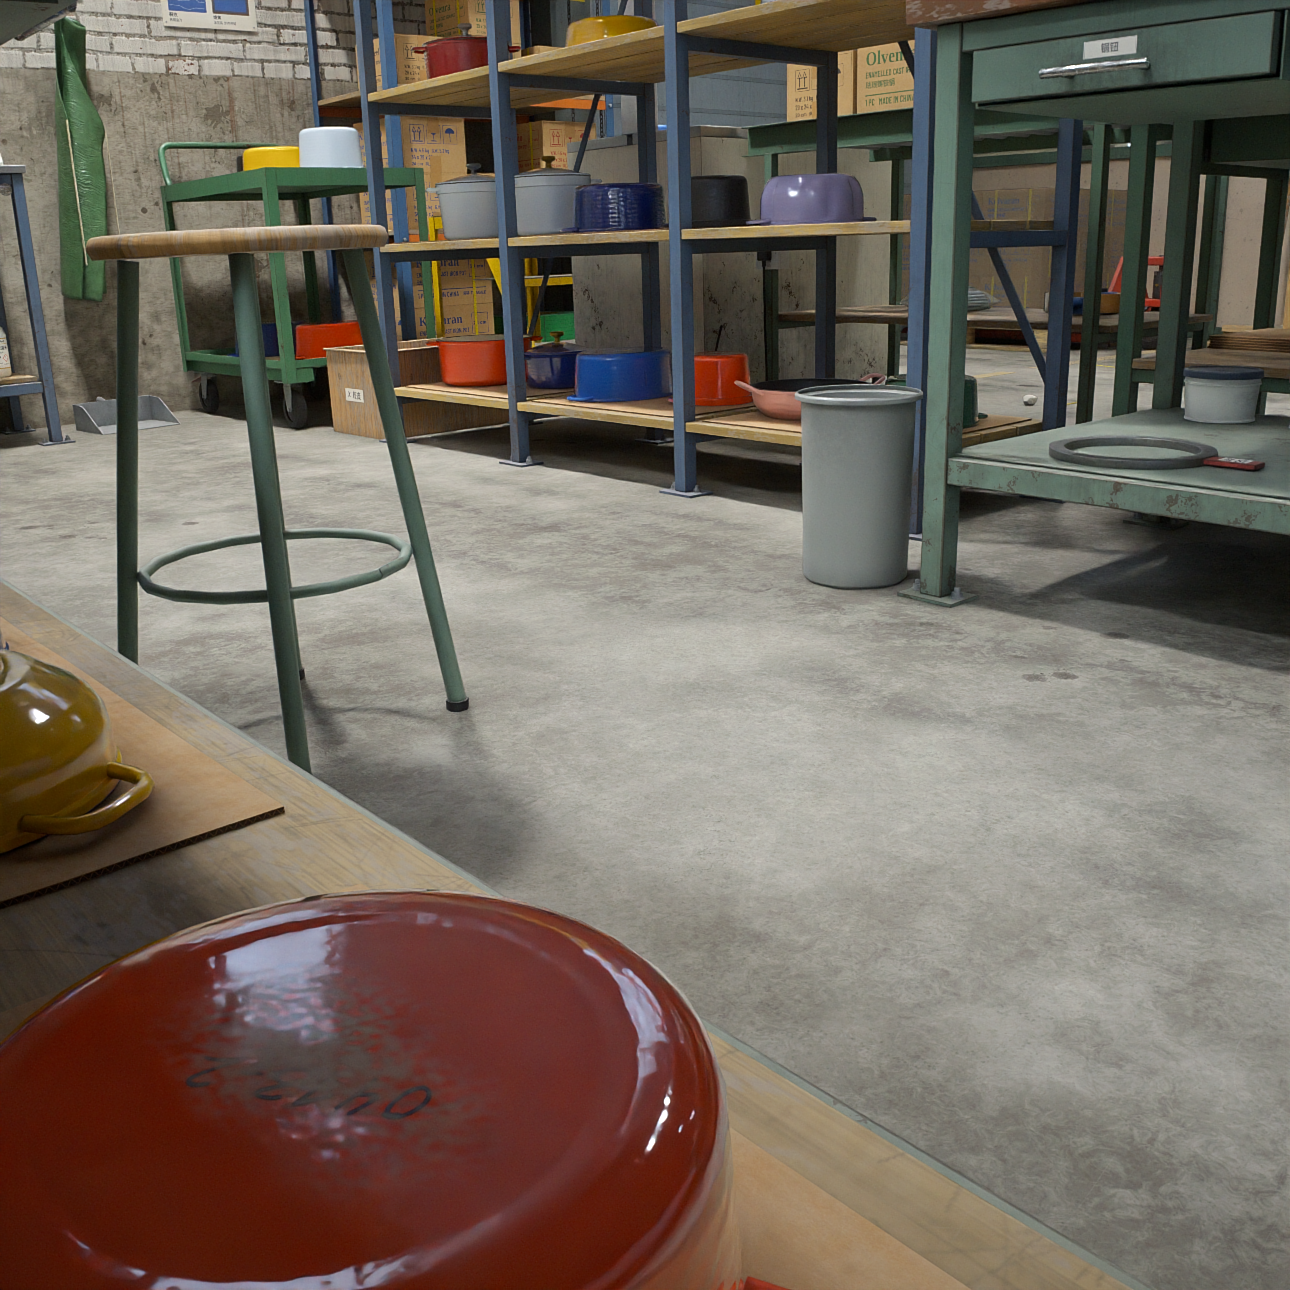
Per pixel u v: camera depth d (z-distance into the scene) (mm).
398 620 1865
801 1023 872
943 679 1540
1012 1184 712
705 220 2762
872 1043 847
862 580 1936
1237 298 6097
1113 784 1230
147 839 609
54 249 4218
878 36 2526
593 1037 292
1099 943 955
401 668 1649
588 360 3015
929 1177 377
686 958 957
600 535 2368
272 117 4619
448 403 3789
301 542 2398
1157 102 1573
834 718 1428
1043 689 1495
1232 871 1053
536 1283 221
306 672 1646
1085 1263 341
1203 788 1213
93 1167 252
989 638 1691
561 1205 238
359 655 1709
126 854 594
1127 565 2037
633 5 3446
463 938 336
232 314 4689
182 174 4448
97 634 1848
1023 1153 736
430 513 2621
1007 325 2990
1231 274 6091
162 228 4445
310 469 3222
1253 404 2026
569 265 5440
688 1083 275
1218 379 2004
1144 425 2030
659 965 949
